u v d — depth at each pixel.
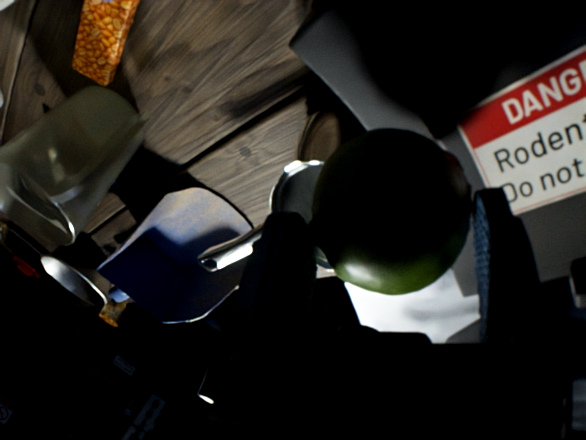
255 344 0.089
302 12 0.143
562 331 0.151
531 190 0.061
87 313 1.786
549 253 0.066
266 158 0.273
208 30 0.197
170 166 0.362
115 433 2.264
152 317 2.484
